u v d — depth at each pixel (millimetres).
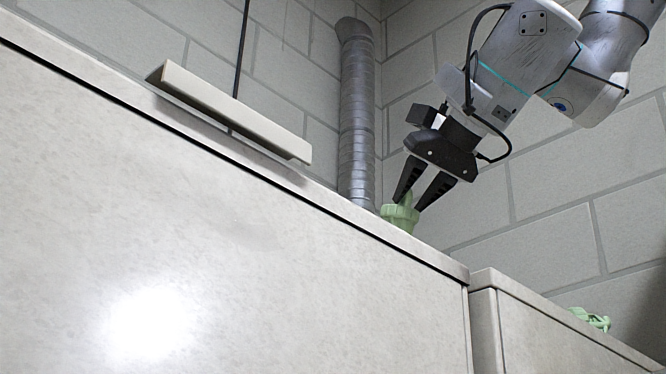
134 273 476
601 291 1468
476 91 933
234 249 550
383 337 644
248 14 1943
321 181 1912
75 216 459
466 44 2099
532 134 1773
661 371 775
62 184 460
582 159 1635
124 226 483
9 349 398
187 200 533
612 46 1027
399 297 684
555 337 851
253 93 1834
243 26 1886
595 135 1636
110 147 499
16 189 436
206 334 501
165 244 503
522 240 1664
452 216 1858
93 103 502
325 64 2132
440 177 1055
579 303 1492
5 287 409
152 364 461
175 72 553
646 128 1547
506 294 801
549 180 1679
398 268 700
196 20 1775
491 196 1789
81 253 452
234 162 628
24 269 421
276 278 572
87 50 1491
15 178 438
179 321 488
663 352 1327
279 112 1885
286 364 546
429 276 736
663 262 1399
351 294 633
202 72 1722
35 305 418
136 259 481
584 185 1603
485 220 1771
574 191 1616
